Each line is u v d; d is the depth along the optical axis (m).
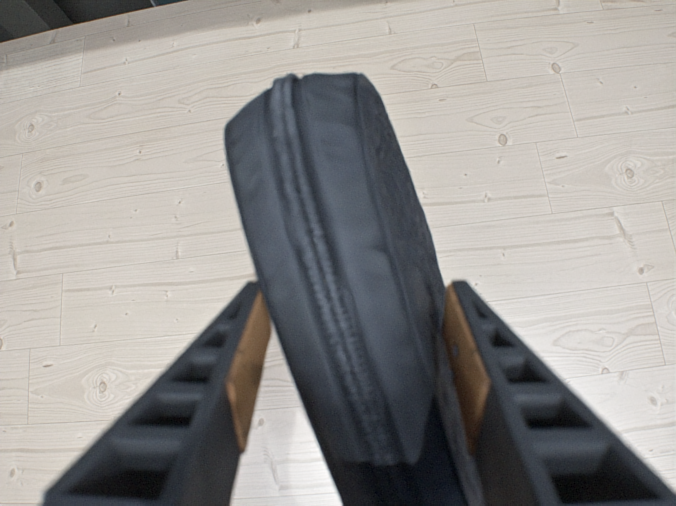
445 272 0.525
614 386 0.476
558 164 0.542
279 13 0.638
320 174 0.103
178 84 0.626
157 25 0.656
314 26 0.626
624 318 0.492
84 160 0.612
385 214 0.107
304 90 0.117
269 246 0.104
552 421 0.081
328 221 0.100
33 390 0.541
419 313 0.112
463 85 0.580
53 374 0.543
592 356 0.486
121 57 0.649
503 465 0.074
